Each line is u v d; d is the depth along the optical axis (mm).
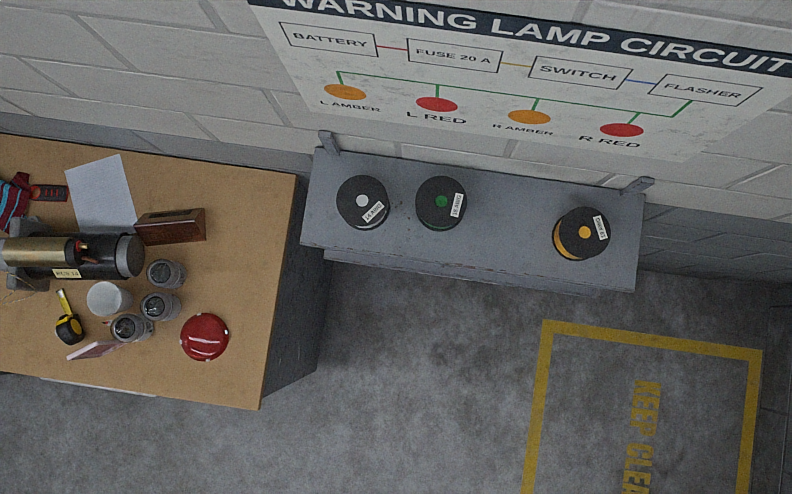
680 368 2579
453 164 1314
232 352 1600
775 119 822
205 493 2542
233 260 1621
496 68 784
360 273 2619
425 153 1259
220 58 901
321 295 2381
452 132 1095
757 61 663
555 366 2582
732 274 2348
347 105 1015
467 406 2569
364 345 2593
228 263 1621
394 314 2604
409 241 1302
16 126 1563
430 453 2553
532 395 2572
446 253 1299
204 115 1220
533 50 719
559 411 2566
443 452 2553
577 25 659
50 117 1412
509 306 2605
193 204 1635
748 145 934
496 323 2599
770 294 2605
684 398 2568
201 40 845
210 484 2545
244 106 1119
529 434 2558
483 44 723
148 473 2550
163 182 1640
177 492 2543
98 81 1092
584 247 1229
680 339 2589
